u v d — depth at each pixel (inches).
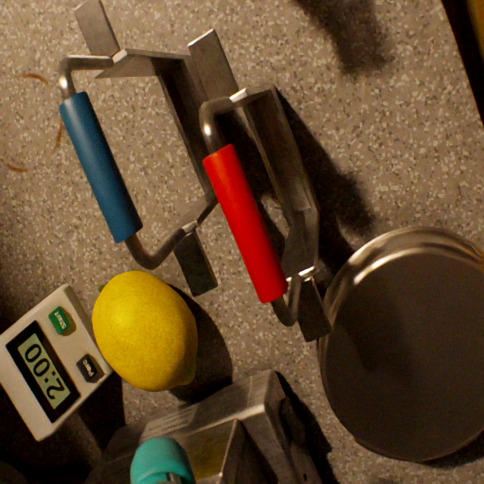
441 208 14.25
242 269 15.82
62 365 15.93
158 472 7.22
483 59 21.41
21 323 15.37
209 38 9.21
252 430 14.47
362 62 13.66
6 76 15.63
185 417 15.91
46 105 15.63
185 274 10.49
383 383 12.90
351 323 12.64
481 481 16.21
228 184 7.42
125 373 14.38
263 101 14.27
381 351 12.69
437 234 12.58
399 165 14.17
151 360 14.06
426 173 14.09
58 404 15.47
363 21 13.37
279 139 14.46
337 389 13.17
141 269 16.45
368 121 14.03
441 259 11.83
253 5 13.79
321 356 13.10
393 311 12.37
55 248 16.85
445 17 12.93
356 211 14.73
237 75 14.37
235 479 12.78
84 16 9.51
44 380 15.35
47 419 15.17
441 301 12.08
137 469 7.46
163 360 14.17
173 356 14.31
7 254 17.29
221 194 7.50
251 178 15.05
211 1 13.96
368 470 16.85
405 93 13.65
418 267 11.98
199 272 10.42
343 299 12.54
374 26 13.35
